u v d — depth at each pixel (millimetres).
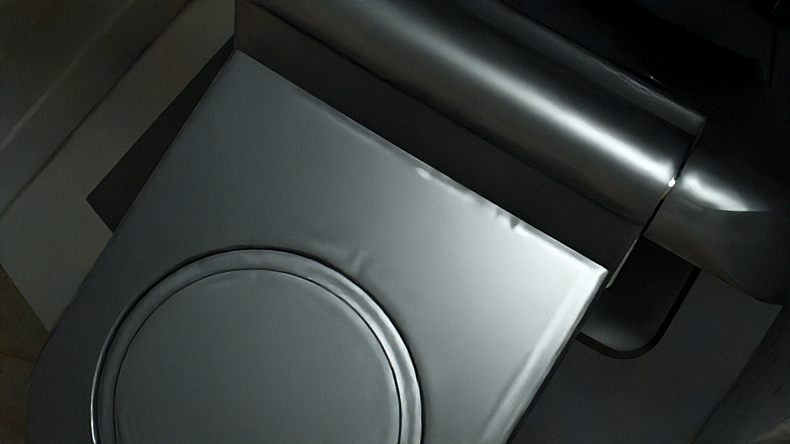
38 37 734
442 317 94
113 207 685
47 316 666
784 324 100
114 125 721
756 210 83
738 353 529
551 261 95
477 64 89
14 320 632
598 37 108
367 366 93
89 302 96
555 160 87
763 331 530
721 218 83
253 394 93
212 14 739
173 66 729
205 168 99
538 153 88
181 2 758
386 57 91
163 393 93
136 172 692
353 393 92
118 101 729
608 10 122
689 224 84
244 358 94
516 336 93
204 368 94
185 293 96
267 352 94
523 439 541
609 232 91
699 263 85
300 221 97
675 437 518
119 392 93
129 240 98
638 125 87
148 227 98
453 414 91
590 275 94
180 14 750
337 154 99
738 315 538
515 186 93
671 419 523
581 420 537
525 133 88
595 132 86
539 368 92
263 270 96
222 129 101
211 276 96
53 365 94
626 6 123
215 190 99
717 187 84
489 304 94
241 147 100
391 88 94
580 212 91
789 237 84
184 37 737
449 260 95
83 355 95
